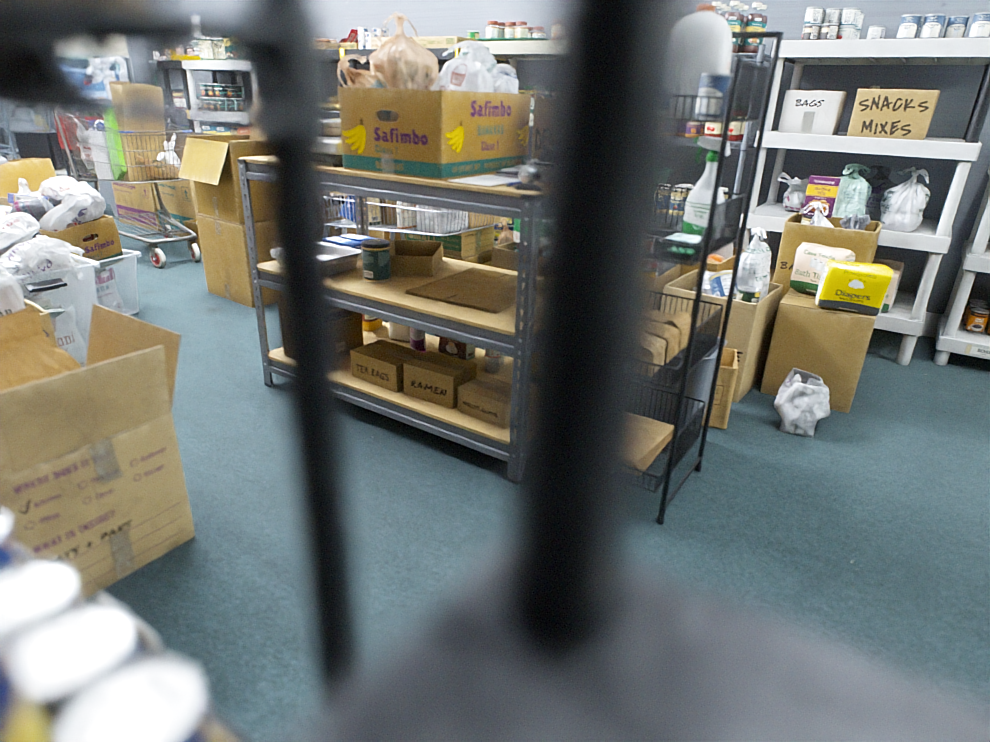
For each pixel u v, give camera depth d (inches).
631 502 7.09
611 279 5.77
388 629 56.74
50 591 18.28
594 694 6.82
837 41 109.38
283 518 70.91
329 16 197.97
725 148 56.07
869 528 72.73
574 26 5.09
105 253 125.20
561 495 6.76
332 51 171.68
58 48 6.19
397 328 106.44
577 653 7.26
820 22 117.39
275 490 75.80
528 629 7.51
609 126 5.26
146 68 457.85
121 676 15.74
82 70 6.41
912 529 72.82
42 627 17.07
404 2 181.49
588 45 5.09
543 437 6.61
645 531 70.88
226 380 103.76
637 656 7.31
